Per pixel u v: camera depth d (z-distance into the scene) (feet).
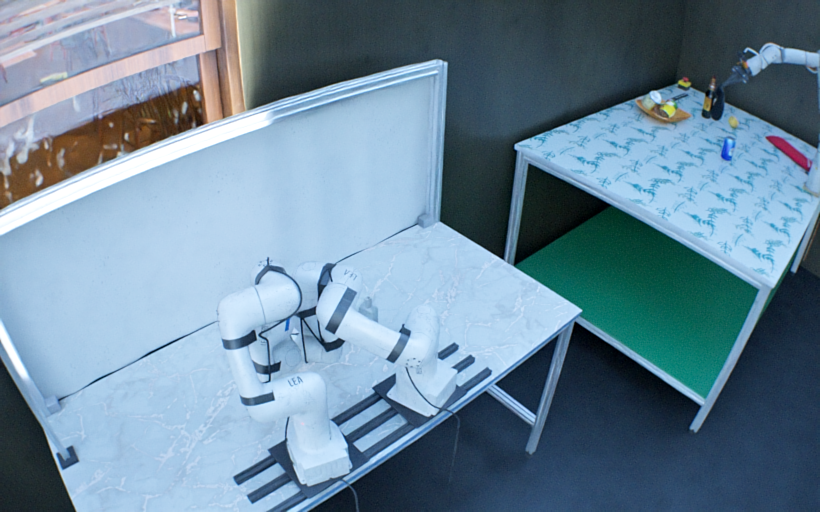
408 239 6.877
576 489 7.014
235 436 4.588
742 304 8.746
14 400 4.632
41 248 4.035
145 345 5.259
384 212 6.651
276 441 4.570
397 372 4.773
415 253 6.657
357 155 5.953
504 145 8.286
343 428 4.702
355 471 4.360
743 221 6.761
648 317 8.536
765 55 6.840
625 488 6.958
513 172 8.786
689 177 7.678
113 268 4.633
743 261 6.031
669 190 7.322
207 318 5.628
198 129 4.544
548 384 6.583
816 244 10.414
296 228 5.910
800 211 7.088
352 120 5.682
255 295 3.616
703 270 9.517
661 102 9.795
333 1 5.190
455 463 7.433
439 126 6.338
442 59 6.591
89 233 4.303
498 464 7.403
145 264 4.853
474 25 6.659
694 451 7.336
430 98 6.190
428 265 6.480
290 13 4.949
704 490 6.770
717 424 7.691
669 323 8.414
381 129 6.001
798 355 8.736
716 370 7.562
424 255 6.628
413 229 7.046
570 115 9.195
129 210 4.492
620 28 9.075
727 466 7.042
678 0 10.271
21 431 4.814
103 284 4.611
